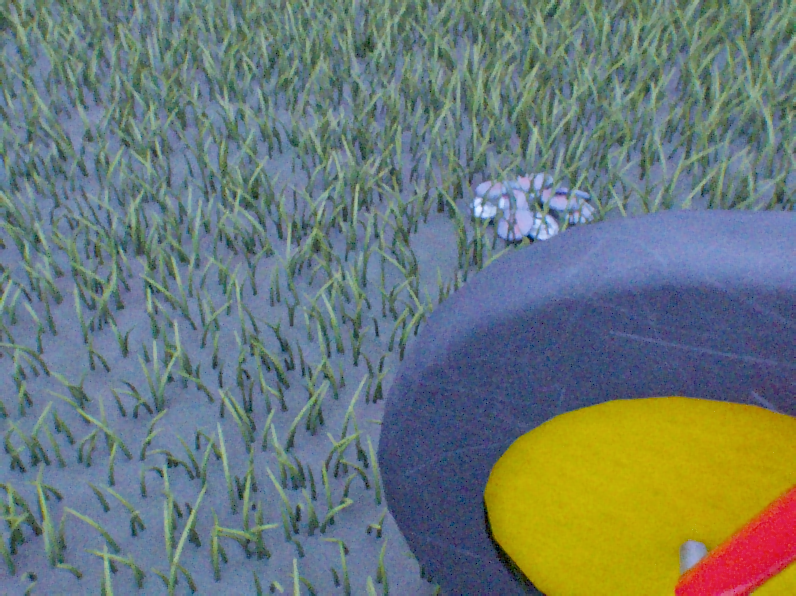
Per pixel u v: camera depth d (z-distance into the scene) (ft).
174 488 1.554
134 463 1.605
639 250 0.782
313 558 1.428
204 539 1.463
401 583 1.388
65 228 2.284
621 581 1.065
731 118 2.787
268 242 2.151
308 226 2.231
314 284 2.068
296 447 1.630
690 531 0.955
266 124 2.748
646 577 1.040
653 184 2.451
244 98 2.927
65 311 1.989
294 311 1.980
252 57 3.098
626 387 0.835
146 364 1.833
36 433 1.561
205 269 2.033
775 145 2.626
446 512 1.067
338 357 1.844
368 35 3.266
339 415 1.699
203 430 1.671
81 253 2.187
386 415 1.010
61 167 2.463
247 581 1.396
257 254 2.178
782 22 3.073
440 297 1.900
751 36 3.361
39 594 1.389
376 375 1.795
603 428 0.913
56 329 1.935
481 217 2.202
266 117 2.626
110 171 2.363
